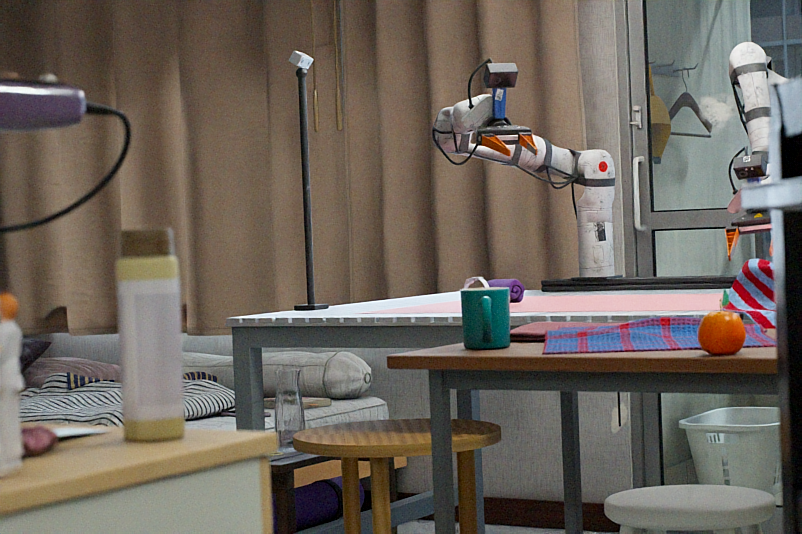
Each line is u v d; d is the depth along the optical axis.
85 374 5.706
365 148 5.276
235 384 3.770
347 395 5.257
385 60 5.129
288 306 5.348
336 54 5.166
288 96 5.337
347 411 5.120
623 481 4.978
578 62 4.856
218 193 5.532
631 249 4.940
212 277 5.538
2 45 5.986
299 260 5.360
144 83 5.684
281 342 3.700
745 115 4.074
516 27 4.980
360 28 5.273
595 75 4.970
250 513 1.470
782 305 1.563
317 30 5.368
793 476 1.607
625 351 2.521
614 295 4.056
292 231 5.350
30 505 1.235
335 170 5.362
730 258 3.743
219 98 5.533
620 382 2.483
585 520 5.032
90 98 5.830
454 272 5.058
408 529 5.182
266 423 4.794
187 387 5.072
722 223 4.807
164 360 1.461
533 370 2.518
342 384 5.230
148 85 5.692
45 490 1.249
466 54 5.088
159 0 5.713
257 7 5.478
